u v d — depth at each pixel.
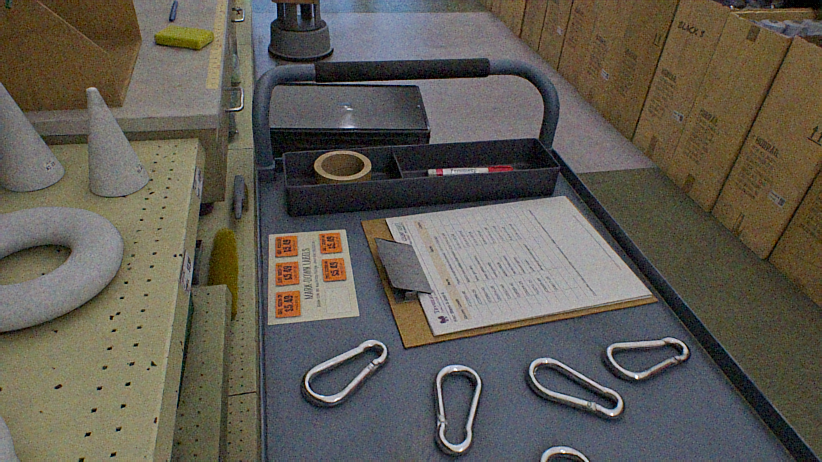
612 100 3.038
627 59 2.877
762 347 1.823
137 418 0.531
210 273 1.613
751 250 2.236
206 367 0.992
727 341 1.834
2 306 0.578
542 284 0.684
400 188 0.782
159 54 1.132
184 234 0.751
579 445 0.521
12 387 0.549
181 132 0.954
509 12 4.251
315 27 3.497
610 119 3.073
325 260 0.700
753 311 1.956
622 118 2.964
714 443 0.532
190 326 1.051
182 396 0.942
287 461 0.490
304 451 0.498
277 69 0.834
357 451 0.502
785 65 2.017
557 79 3.538
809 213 2.004
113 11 1.136
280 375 0.561
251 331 1.540
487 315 0.636
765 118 2.117
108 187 0.798
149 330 0.616
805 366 1.771
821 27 2.222
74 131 0.908
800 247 2.049
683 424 0.547
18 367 0.568
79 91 0.910
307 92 2.156
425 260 0.705
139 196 0.812
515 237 0.755
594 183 2.567
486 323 0.626
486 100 3.217
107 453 0.502
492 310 0.643
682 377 0.593
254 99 0.789
